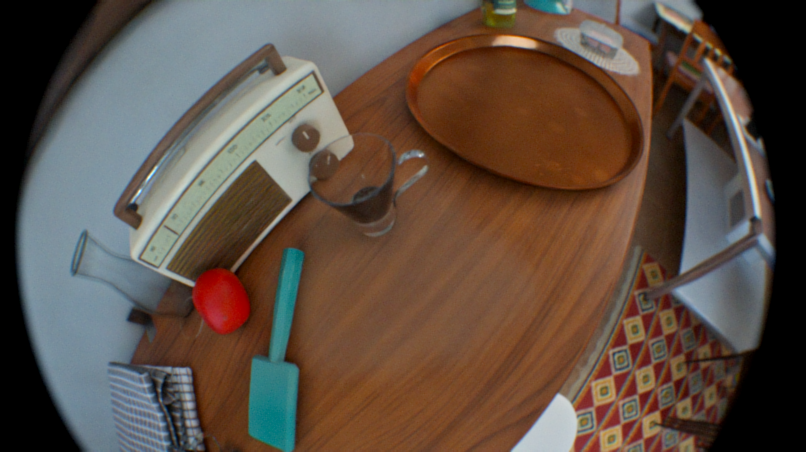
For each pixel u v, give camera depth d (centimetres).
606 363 76.0
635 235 93.3
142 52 12.8
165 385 18.4
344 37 31.3
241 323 21.8
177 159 18.1
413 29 39.2
